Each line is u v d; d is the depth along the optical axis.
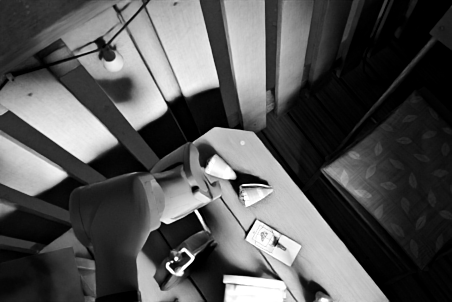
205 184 0.682
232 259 0.879
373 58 1.759
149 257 0.895
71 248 0.665
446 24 0.946
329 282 0.850
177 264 0.763
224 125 1.395
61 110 0.838
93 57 0.766
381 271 1.525
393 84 1.127
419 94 1.192
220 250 0.886
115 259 0.428
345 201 1.606
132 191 0.449
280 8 1.017
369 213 1.138
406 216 1.087
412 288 1.500
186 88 1.053
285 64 1.278
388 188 1.106
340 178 1.143
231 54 1.052
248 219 0.899
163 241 0.902
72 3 0.632
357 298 0.837
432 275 1.506
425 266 1.065
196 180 0.660
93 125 0.948
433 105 1.206
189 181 0.659
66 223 1.328
